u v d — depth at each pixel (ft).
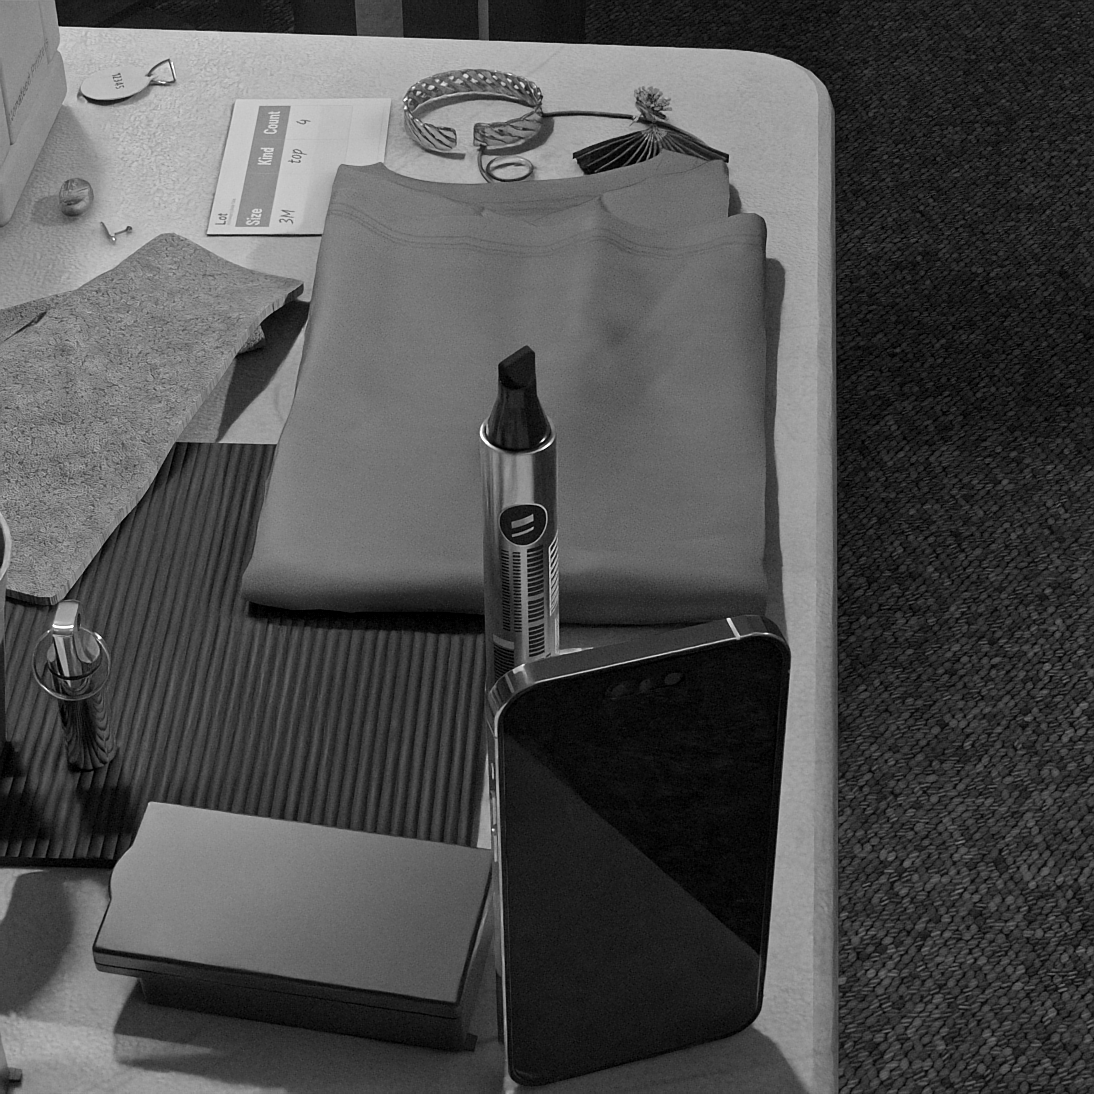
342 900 2.362
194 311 3.153
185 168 3.504
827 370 3.146
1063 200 7.810
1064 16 8.698
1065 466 6.809
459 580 2.750
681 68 3.703
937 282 7.474
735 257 3.221
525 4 6.455
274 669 2.710
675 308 3.165
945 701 6.121
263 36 3.785
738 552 2.793
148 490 2.942
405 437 2.967
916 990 5.441
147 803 2.450
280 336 3.199
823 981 2.403
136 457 2.949
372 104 3.621
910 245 7.624
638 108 3.564
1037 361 7.172
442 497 2.882
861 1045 5.329
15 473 2.936
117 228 3.390
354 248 3.222
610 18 8.700
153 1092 2.303
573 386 3.020
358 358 3.078
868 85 8.346
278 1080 2.313
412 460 2.934
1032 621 6.338
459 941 2.326
